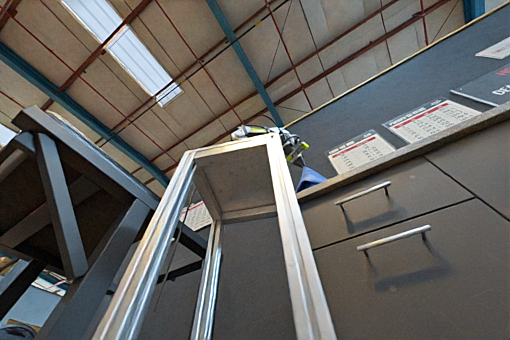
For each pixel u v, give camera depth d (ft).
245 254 4.608
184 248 6.065
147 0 14.860
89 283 1.804
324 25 16.862
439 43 6.151
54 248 3.622
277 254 4.144
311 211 2.245
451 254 1.358
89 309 1.726
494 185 1.491
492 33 5.174
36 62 17.470
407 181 1.877
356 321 1.388
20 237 3.148
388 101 5.577
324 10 16.217
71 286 1.824
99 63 17.889
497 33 5.074
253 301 3.731
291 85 20.015
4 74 17.915
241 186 2.422
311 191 2.341
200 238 3.368
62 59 17.464
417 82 5.460
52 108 20.299
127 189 2.564
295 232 1.090
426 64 5.788
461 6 16.166
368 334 1.311
